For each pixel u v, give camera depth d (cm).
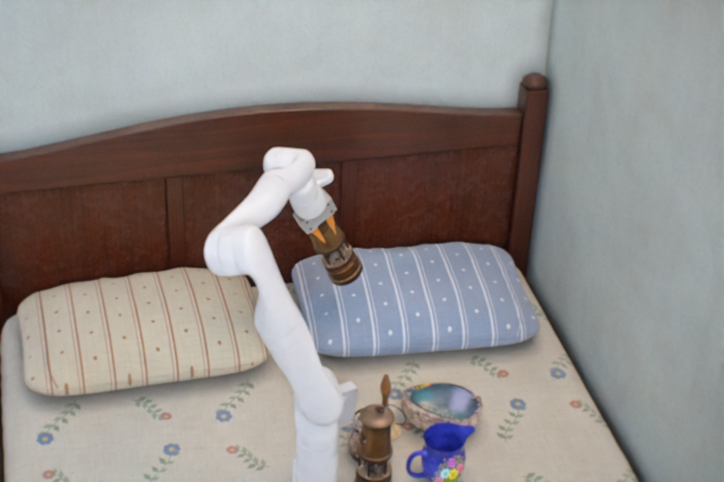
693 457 296.8
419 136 358.1
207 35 337.4
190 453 314.5
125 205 353.1
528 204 376.0
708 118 274.8
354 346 335.9
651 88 299.5
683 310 294.6
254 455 314.3
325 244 319.8
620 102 316.5
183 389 332.3
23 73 333.1
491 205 376.6
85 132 345.1
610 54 319.5
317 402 280.6
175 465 311.5
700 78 276.5
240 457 313.6
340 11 341.2
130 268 364.0
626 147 315.7
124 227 356.7
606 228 331.9
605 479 308.9
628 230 319.1
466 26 350.6
